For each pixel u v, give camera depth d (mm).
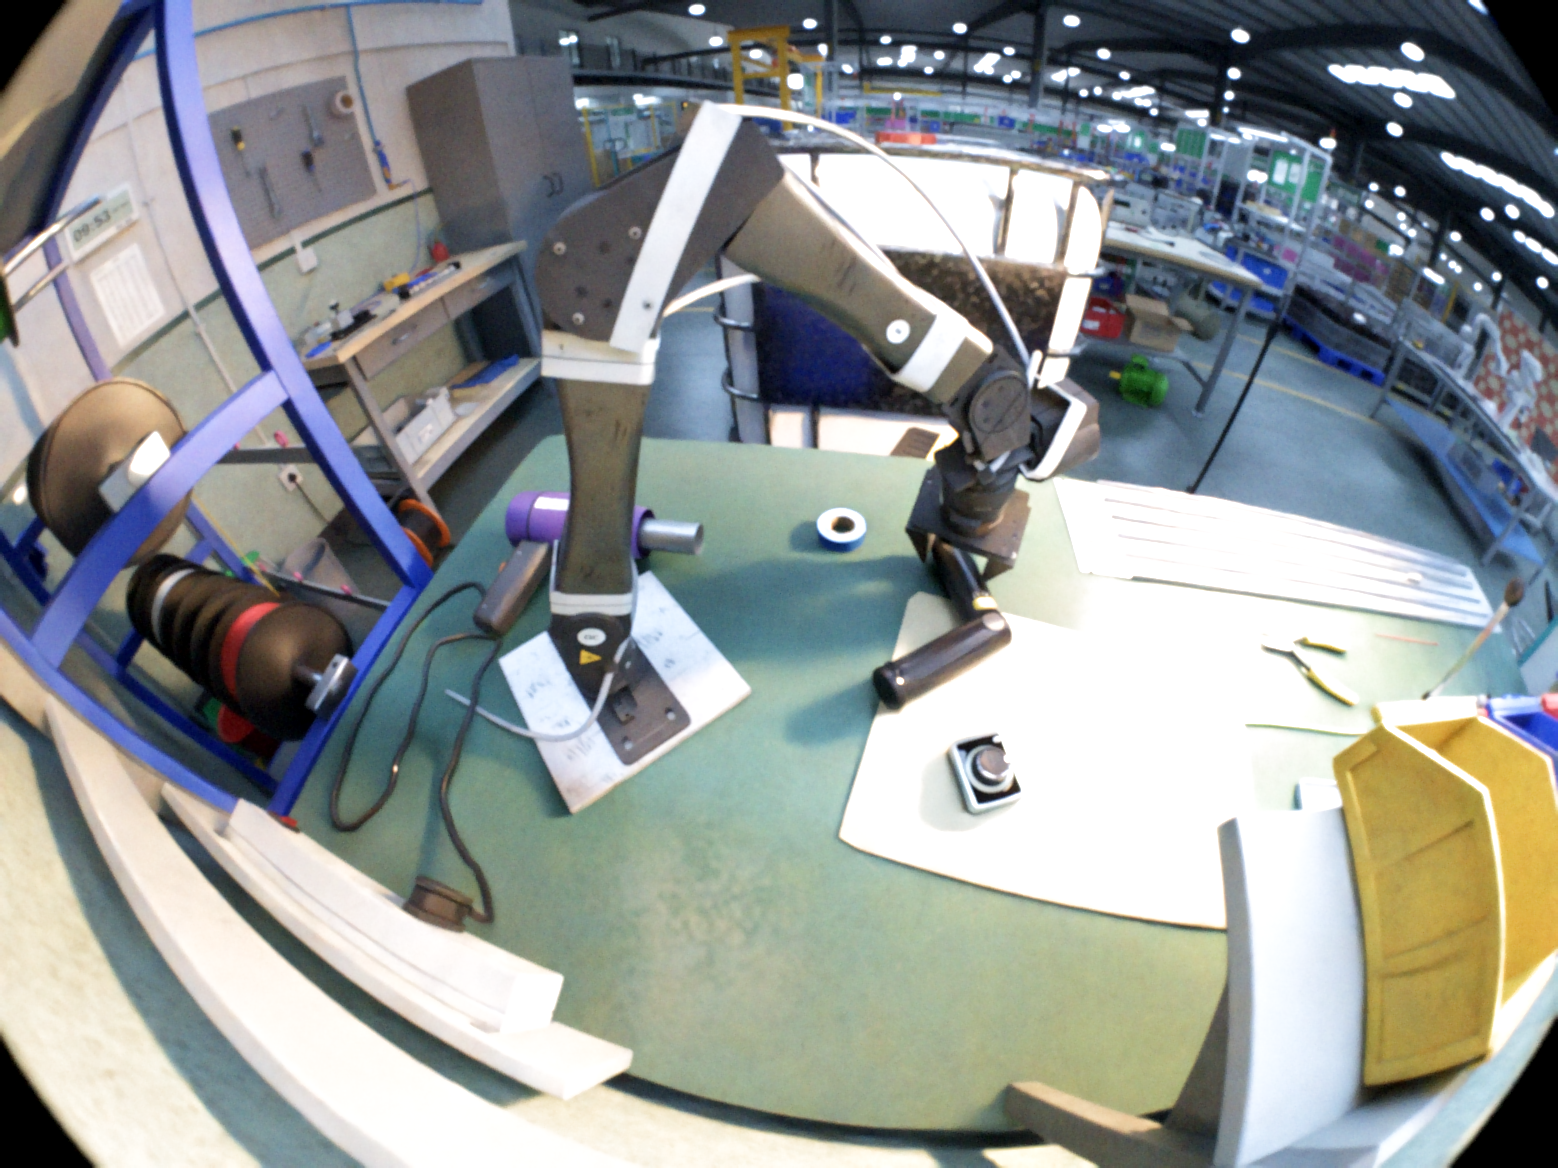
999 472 368
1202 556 557
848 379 1273
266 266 1241
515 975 194
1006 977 294
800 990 304
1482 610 406
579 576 337
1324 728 370
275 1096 74
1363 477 1918
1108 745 408
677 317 3285
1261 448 2078
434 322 1686
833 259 225
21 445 426
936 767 414
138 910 71
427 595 584
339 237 1531
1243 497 1809
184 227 833
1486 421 1213
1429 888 63
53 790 107
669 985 308
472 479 2130
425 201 1923
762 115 244
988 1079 243
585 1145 162
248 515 1416
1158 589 529
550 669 493
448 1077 180
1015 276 982
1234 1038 90
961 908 335
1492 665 335
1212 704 418
